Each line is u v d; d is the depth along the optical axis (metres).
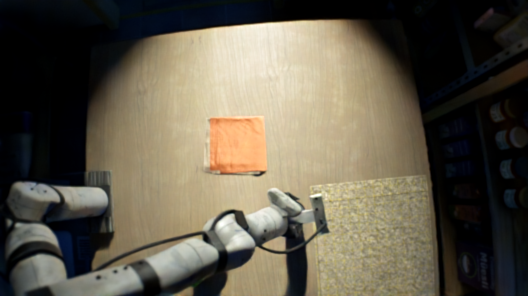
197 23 1.777
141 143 0.897
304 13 1.780
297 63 0.925
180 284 0.393
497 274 0.826
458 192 1.110
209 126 0.899
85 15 1.592
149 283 0.352
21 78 1.338
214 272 0.457
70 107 1.718
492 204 0.854
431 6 1.143
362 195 0.869
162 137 0.899
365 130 0.897
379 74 0.919
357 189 0.872
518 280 0.817
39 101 1.495
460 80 0.930
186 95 0.915
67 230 1.624
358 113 0.904
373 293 0.833
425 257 0.844
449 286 1.142
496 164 0.866
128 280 0.336
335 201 0.868
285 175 0.882
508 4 0.870
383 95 0.911
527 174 0.763
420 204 0.864
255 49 0.932
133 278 0.343
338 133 0.896
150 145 0.896
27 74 1.379
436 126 1.229
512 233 0.837
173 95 0.915
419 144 0.891
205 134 0.896
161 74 0.924
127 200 0.876
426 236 0.852
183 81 0.920
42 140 1.467
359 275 0.840
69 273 1.538
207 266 0.434
